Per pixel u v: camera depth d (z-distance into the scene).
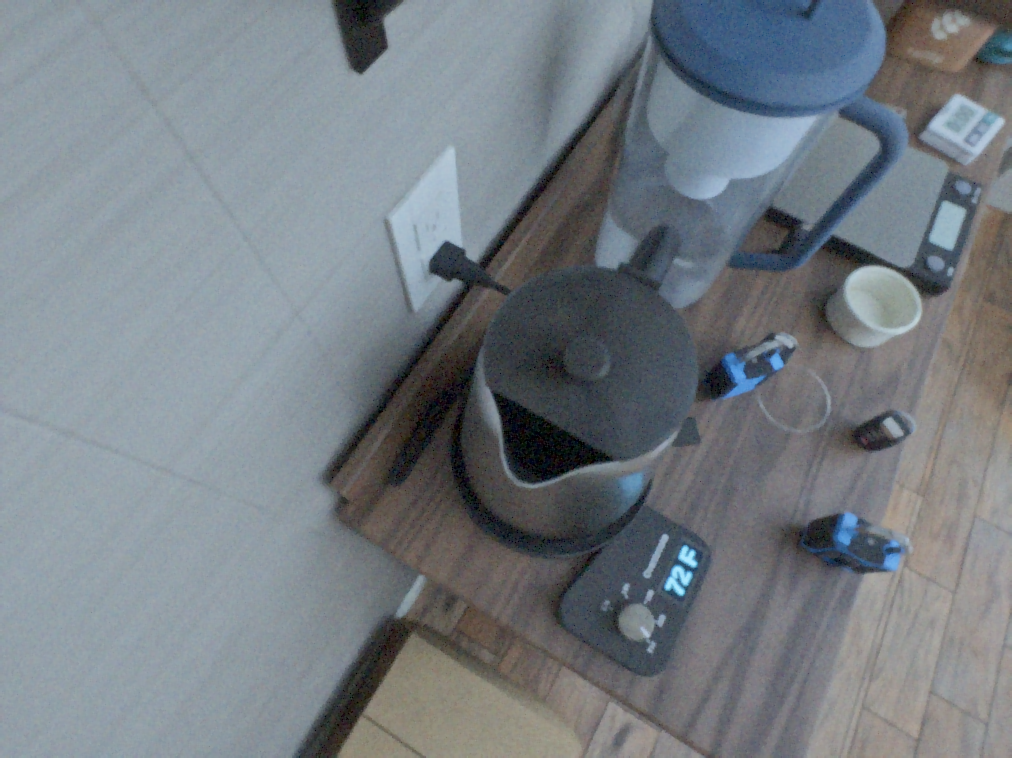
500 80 0.368
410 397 0.450
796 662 0.452
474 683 0.958
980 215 0.635
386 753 0.909
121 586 0.277
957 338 1.590
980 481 1.433
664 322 0.305
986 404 1.516
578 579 0.449
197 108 0.183
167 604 0.325
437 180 0.350
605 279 0.314
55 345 0.180
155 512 0.271
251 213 0.228
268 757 0.782
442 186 0.361
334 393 0.384
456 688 0.953
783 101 0.320
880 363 0.558
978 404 1.515
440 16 0.275
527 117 0.443
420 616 1.260
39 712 0.271
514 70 0.379
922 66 0.722
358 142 0.267
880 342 0.555
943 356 1.566
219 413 0.277
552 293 0.308
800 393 0.542
